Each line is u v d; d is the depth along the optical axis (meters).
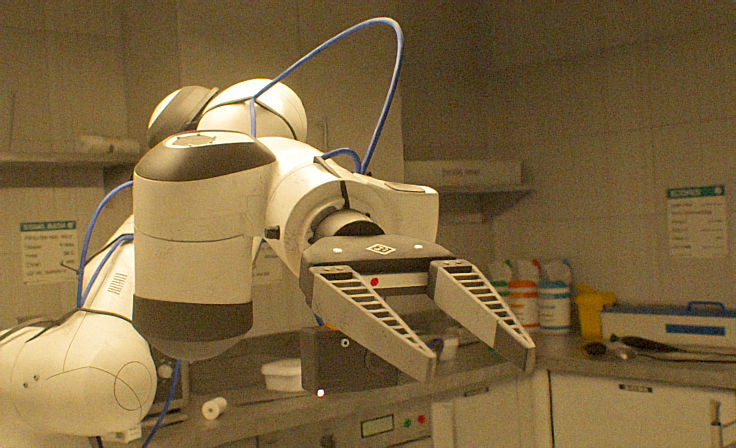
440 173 3.261
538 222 3.580
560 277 3.335
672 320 2.954
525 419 2.899
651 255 3.224
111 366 0.917
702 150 3.067
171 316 0.730
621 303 3.322
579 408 2.816
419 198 0.720
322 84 2.762
